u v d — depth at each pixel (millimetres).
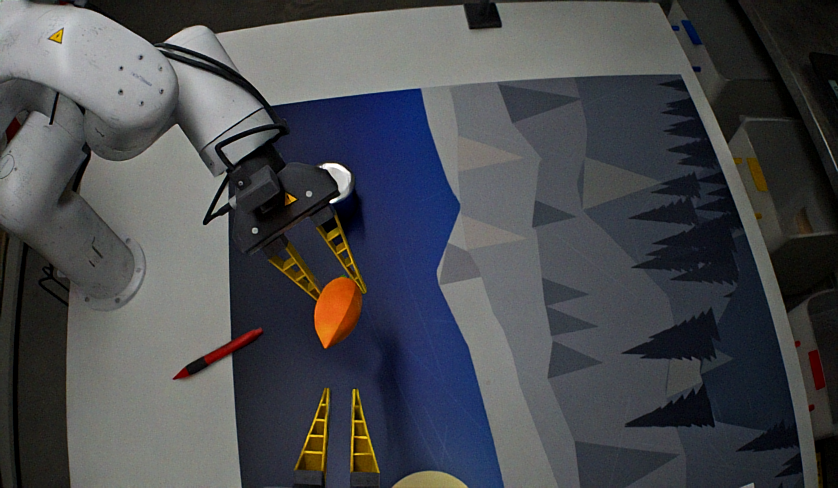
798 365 782
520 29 1026
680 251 853
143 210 871
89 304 797
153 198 879
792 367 781
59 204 627
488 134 928
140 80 408
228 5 2073
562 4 1058
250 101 515
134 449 728
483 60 993
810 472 712
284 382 770
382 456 734
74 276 715
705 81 1289
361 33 1015
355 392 495
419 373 778
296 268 834
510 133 929
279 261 578
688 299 822
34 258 1652
